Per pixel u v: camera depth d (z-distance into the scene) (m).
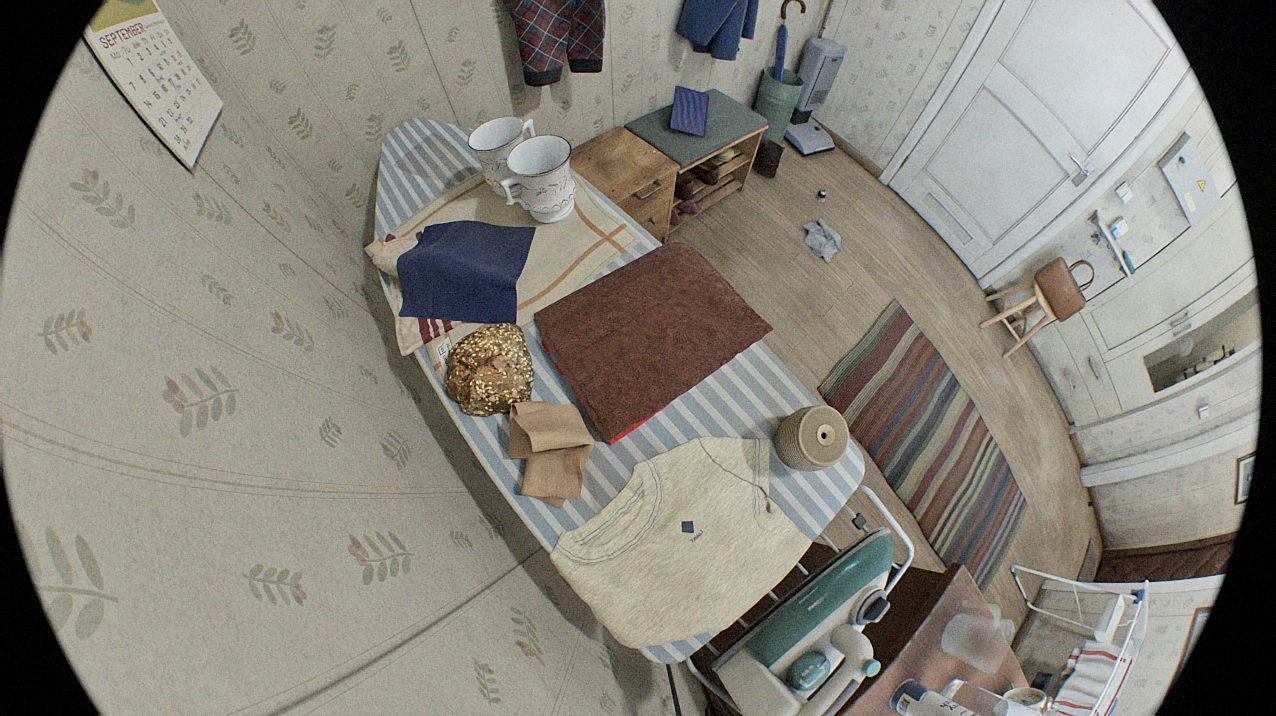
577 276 0.458
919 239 1.548
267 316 0.247
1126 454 0.646
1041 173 0.770
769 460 0.382
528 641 0.300
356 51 0.421
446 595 0.256
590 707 0.266
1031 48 0.417
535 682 0.245
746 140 1.335
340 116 0.513
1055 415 1.185
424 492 0.366
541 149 0.428
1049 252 0.930
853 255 1.491
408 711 0.119
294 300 0.319
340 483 0.234
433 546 0.301
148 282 0.089
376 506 0.262
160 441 0.076
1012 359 1.312
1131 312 0.525
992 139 0.920
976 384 1.272
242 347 0.190
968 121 0.978
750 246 1.493
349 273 0.582
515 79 0.761
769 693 0.222
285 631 0.093
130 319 0.069
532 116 0.905
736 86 1.360
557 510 0.367
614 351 0.408
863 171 1.705
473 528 0.411
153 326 0.091
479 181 0.522
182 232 0.135
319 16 0.295
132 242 0.072
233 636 0.061
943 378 1.278
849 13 1.047
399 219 0.505
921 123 1.207
